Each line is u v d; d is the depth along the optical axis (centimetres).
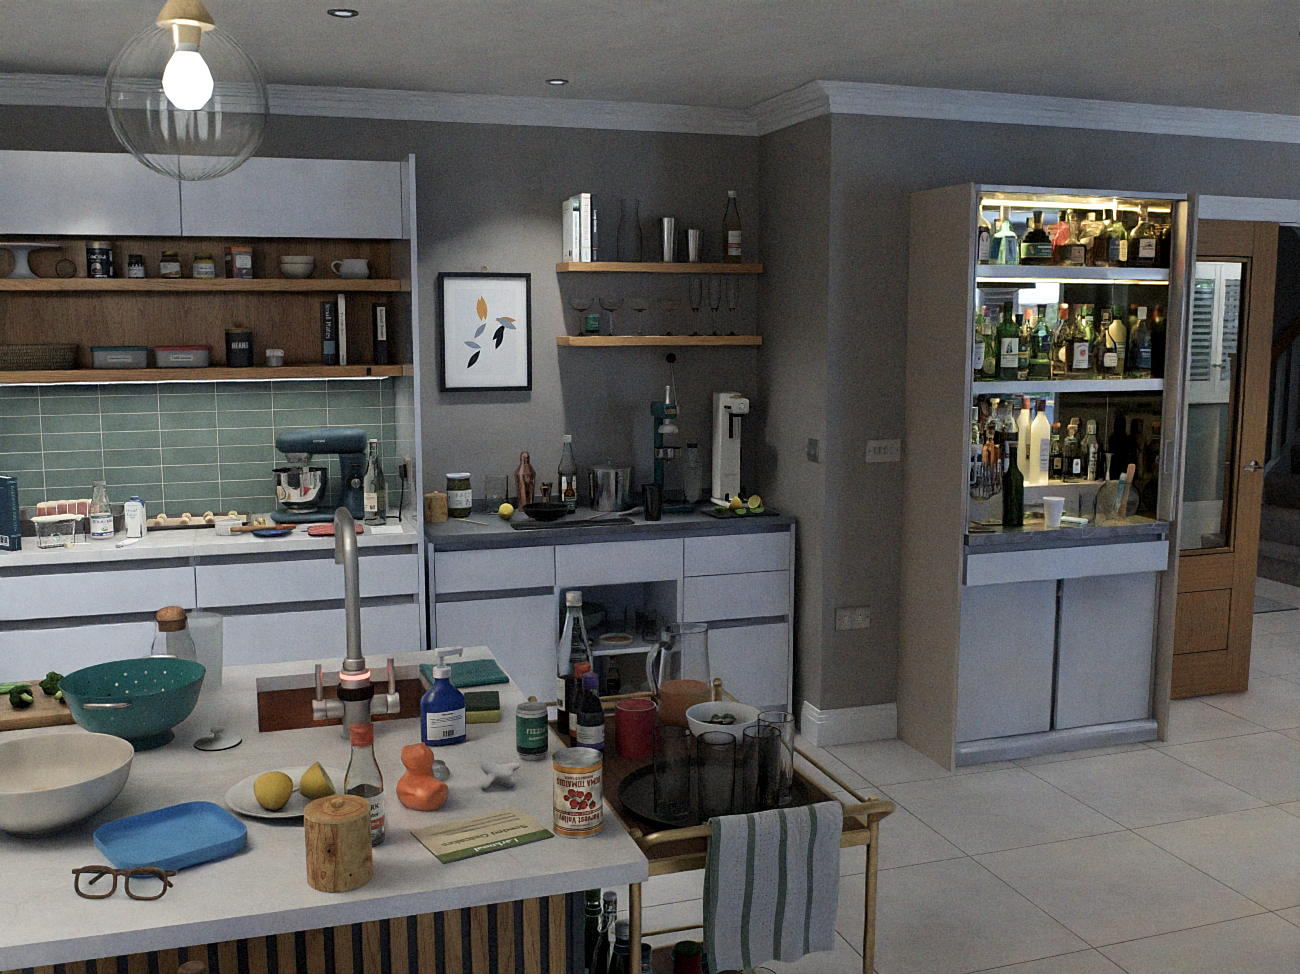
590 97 467.8
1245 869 369.9
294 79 429.0
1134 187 492.4
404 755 186.3
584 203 469.8
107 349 420.9
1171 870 369.9
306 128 454.1
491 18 341.1
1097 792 431.5
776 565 482.8
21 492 438.5
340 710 215.4
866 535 474.5
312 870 158.8
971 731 460.6
